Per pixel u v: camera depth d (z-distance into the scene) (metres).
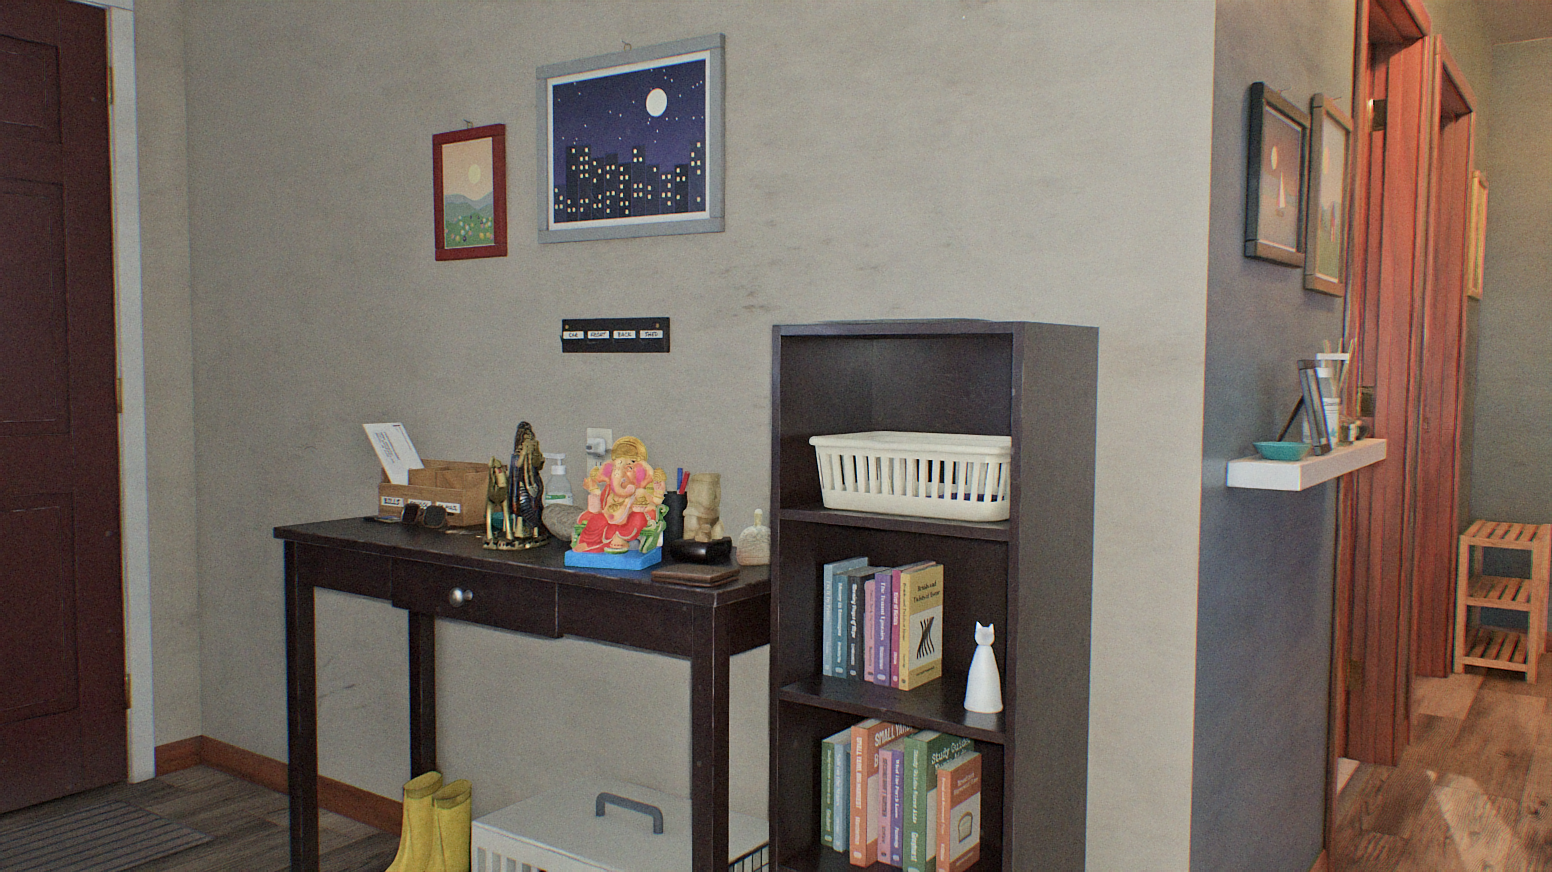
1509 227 4.853
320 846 2.832
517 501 2.197
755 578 1.913
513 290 2.578
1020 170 1.898
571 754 2.548
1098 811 1.877
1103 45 1.811
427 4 2.692
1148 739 1.825
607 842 2.093
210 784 3.240
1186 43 1.740
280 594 3.145
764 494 2.220
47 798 3.077
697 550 2.057
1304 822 2.482
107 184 3.130
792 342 1.856
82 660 3.132
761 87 2.177
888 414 2.043
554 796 2.313
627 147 2.357
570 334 2.465
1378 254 3.396
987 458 1.678
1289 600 2.275
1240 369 1.911
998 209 1.922
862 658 1.918
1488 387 4.924
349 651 2.983
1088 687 1.859
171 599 3.317
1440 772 3.399
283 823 2.971
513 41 2.540
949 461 1.710
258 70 3.082
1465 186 4.312
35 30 2.974
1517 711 4.007
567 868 2.051
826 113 2.100
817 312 2.132
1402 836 2.934
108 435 3.160
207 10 3.204
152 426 3.253
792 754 1.908
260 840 2.865
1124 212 1.805
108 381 3.154
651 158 2.323
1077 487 1.784
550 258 2.509
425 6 2.696
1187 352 1.762
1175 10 1.747
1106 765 1.865
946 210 1.976
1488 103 4.845
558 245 2.494
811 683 1.898
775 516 1.852
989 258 1.936
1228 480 1.868
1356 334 3.400
